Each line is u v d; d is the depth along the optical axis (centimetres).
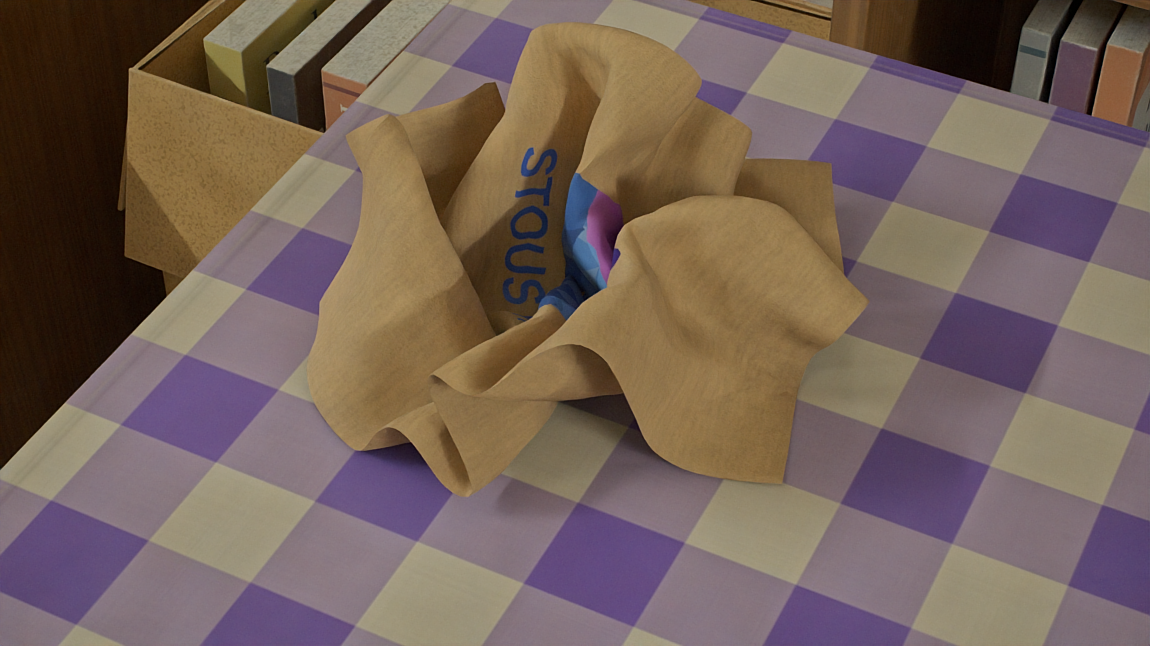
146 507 70.1
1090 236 80.5
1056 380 74.7
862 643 66.0
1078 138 84.9
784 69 88.3
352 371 72.5
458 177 80.2
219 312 77.1
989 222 81.0
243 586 67.6
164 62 125.5
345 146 84.3
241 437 72.5
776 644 65.9
